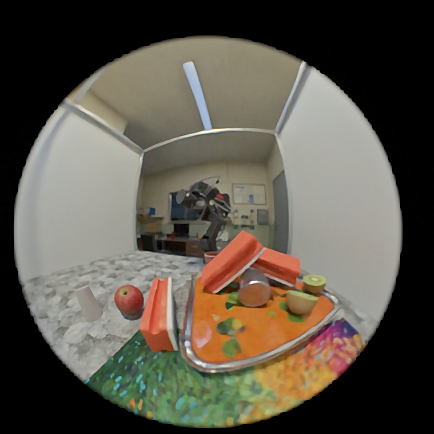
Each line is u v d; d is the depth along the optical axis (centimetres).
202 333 10.5
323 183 21.2
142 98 53.5
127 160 52.7
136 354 6.9
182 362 7.6
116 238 53.3
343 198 13.8
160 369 5.8
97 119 17.5
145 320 9.4
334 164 13.9
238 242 21.0
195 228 274.7
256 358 5.6
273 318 11.6
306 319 8.8
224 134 147.5
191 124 122.5
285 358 5.8
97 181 35.3
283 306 13.5
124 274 31.7
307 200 32.3
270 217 225.4
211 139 163.8
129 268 37.8
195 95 63.6
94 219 37.2
